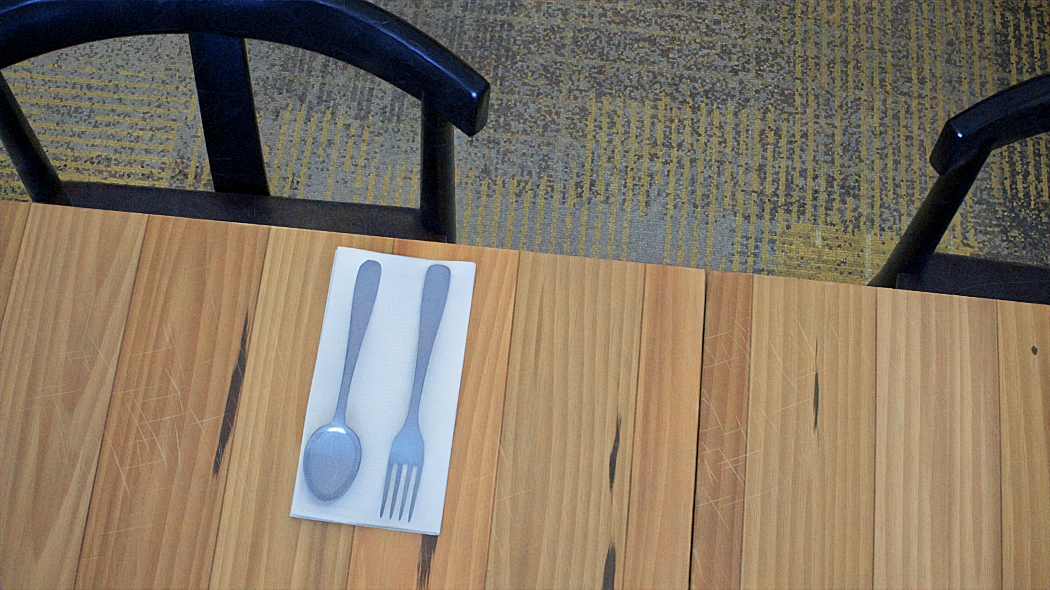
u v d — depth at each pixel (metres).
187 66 2.029
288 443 1.054
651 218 1.955
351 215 1.434
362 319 1.083
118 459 1.046
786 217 1.961
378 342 1.081
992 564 1.031
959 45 2.075
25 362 1.073
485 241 1.936
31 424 1.054
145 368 1.074
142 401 1.064
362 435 1.054
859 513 1.044
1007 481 1.056
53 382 1.067
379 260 1.105
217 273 1.104
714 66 2.049
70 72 2.022
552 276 1.110
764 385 1.080
